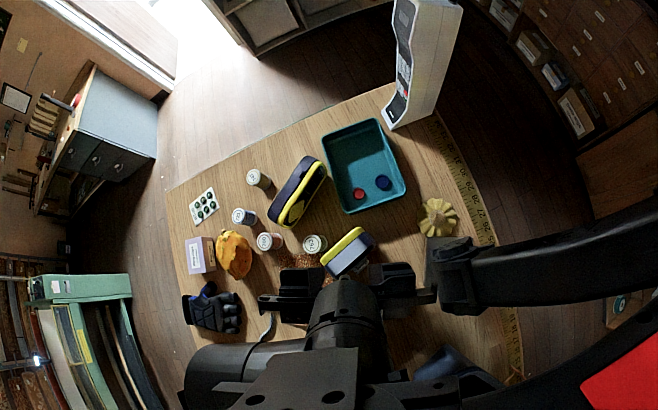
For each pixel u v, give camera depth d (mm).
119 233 1909
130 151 1600
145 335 1583
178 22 2493
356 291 162
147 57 1656
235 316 400
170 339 1488
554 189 943
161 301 1576
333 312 135
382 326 132
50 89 1073
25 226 1553
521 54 1032
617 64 279
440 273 216
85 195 1911
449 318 308
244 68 1768
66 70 1072
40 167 1457
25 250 1448
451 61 1274
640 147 279
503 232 1018
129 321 1678
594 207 732
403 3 173
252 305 407
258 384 57
